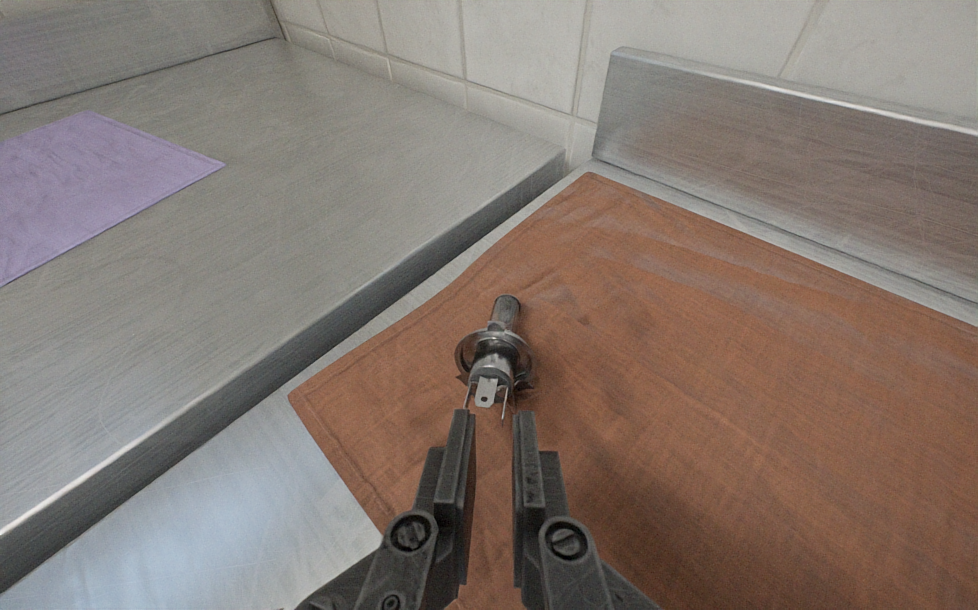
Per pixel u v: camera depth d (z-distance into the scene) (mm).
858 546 152
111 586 156
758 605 142
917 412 186
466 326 233
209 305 255
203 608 150
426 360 218
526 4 337
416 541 84
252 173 366
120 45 536
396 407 200
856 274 247
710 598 144
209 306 255
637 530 159
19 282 279
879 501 162
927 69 203
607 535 158
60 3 494
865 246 249
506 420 188
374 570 76
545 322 225
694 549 154
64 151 412
